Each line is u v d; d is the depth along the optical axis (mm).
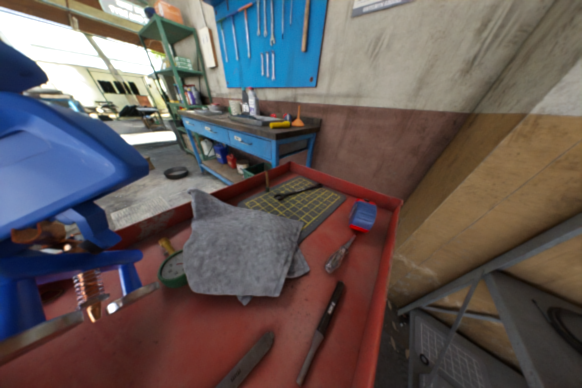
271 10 963
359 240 304
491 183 393
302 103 1139
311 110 1116
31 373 139
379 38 721
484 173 394
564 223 334
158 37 1795
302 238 296
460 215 464
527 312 355
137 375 142
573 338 306
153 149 2835
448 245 522
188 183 1812
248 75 1352
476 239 464
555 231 341
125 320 175
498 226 420
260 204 385
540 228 373
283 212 362
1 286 89
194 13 1483
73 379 138
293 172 584
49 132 95
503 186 382
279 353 160
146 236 274
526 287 409
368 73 805
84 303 119
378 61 759
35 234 113
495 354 579
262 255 232
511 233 409
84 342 158
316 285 223
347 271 245
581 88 272
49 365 144
